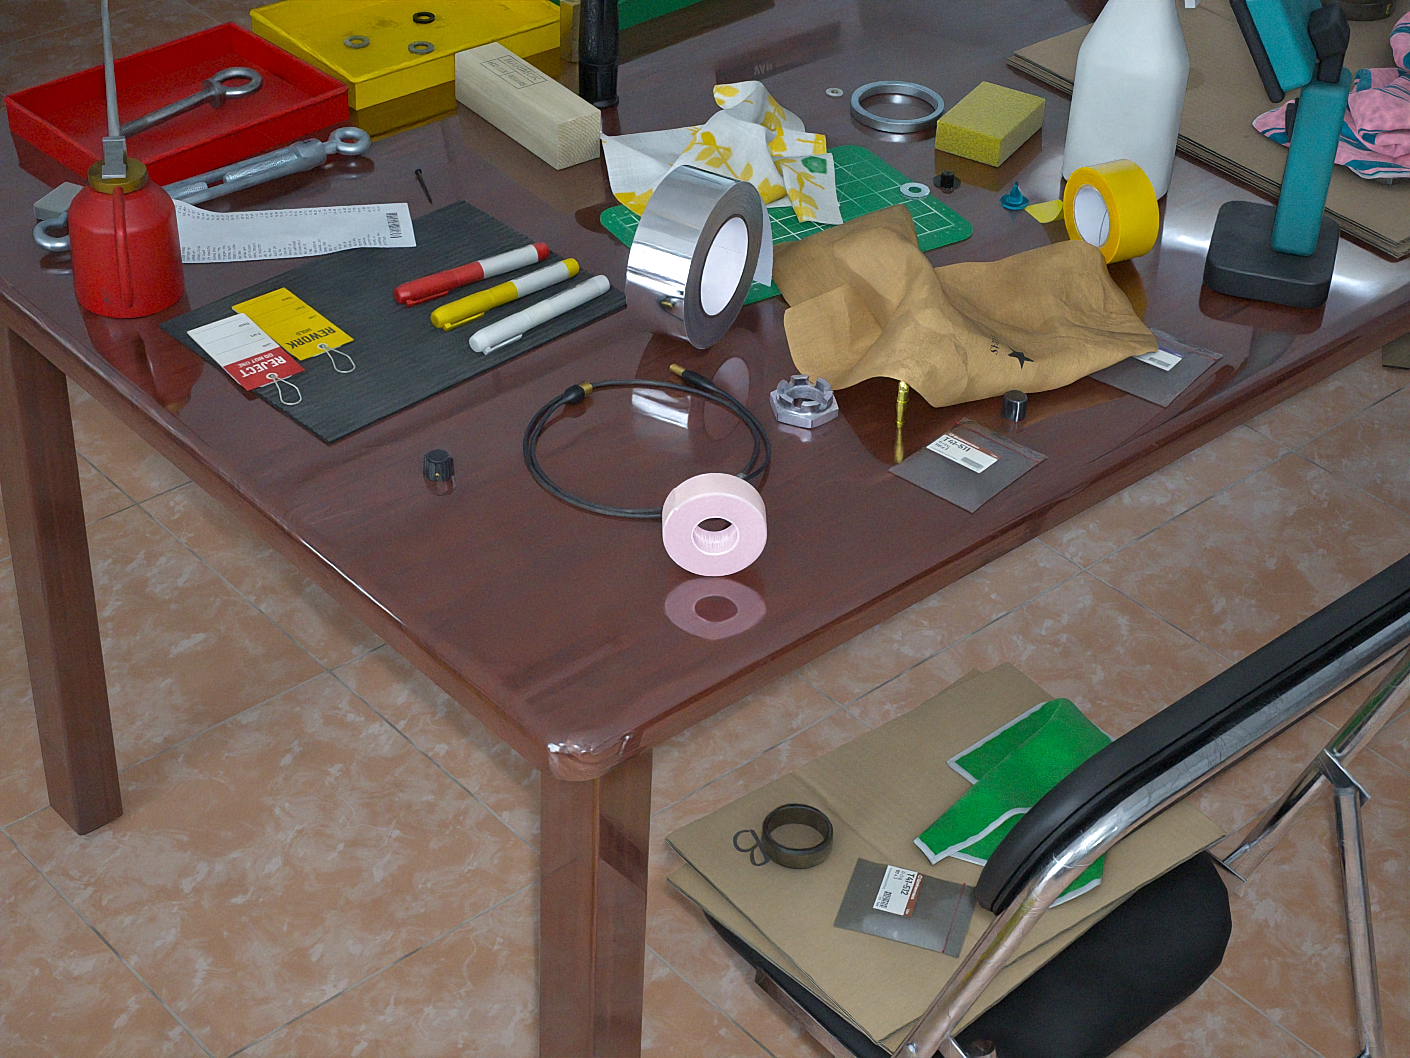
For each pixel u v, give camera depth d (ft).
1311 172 6.394
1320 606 9.538
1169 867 6.253
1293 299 6.484
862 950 5.971
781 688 9.006
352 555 5.482
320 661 9.017
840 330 6.195
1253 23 6.071
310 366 6.068
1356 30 7.838
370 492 5.676
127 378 6.013
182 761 8.554
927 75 7.535
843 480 5.795
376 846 8.259
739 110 6.965
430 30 7.616
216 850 8.211
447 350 6.154
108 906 7.984
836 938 5.999
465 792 8.489
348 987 7.748
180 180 6.803
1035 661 9.194
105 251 6.117
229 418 5.892
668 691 5.158
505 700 5.122
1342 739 6.078
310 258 6.505
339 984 7.757
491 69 7.111
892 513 5.698
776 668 5.332
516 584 5.424
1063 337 6.167
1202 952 6.131
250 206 6.713
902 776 6.461
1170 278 6.614
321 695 8.865
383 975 7.795
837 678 9.065
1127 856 6.261
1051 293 6.361
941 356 5.942
